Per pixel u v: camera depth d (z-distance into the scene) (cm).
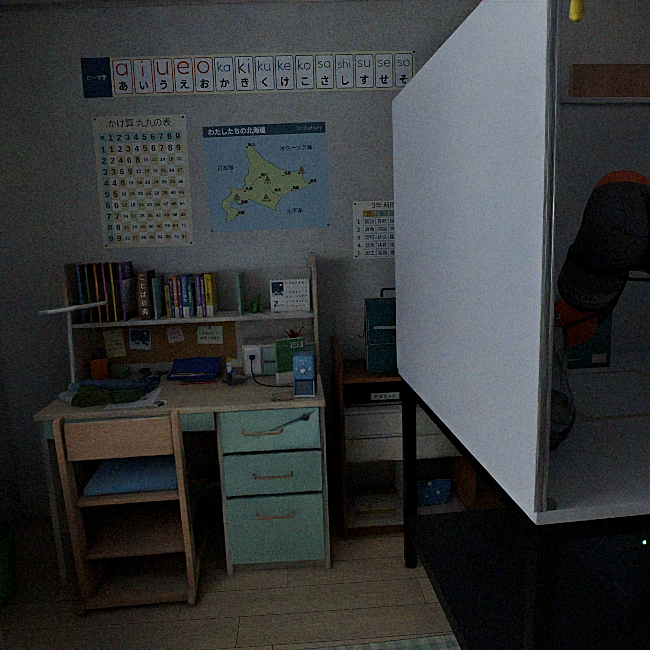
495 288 110.7
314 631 184.6
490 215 111.2
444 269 143.4
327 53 241.0
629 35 246.5
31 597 207.3
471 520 207.8
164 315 249.4
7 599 204.8
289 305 247.1
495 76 104.7
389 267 258.5
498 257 108.4
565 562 179.0
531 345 96.2
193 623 190.6
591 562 172.1
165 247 251.5
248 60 239.7
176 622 191.4
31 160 241.9
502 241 106.0
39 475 266.5
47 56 235.0
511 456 107.1
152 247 251.1
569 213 204.6
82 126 240.7
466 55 119.0
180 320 236.0
